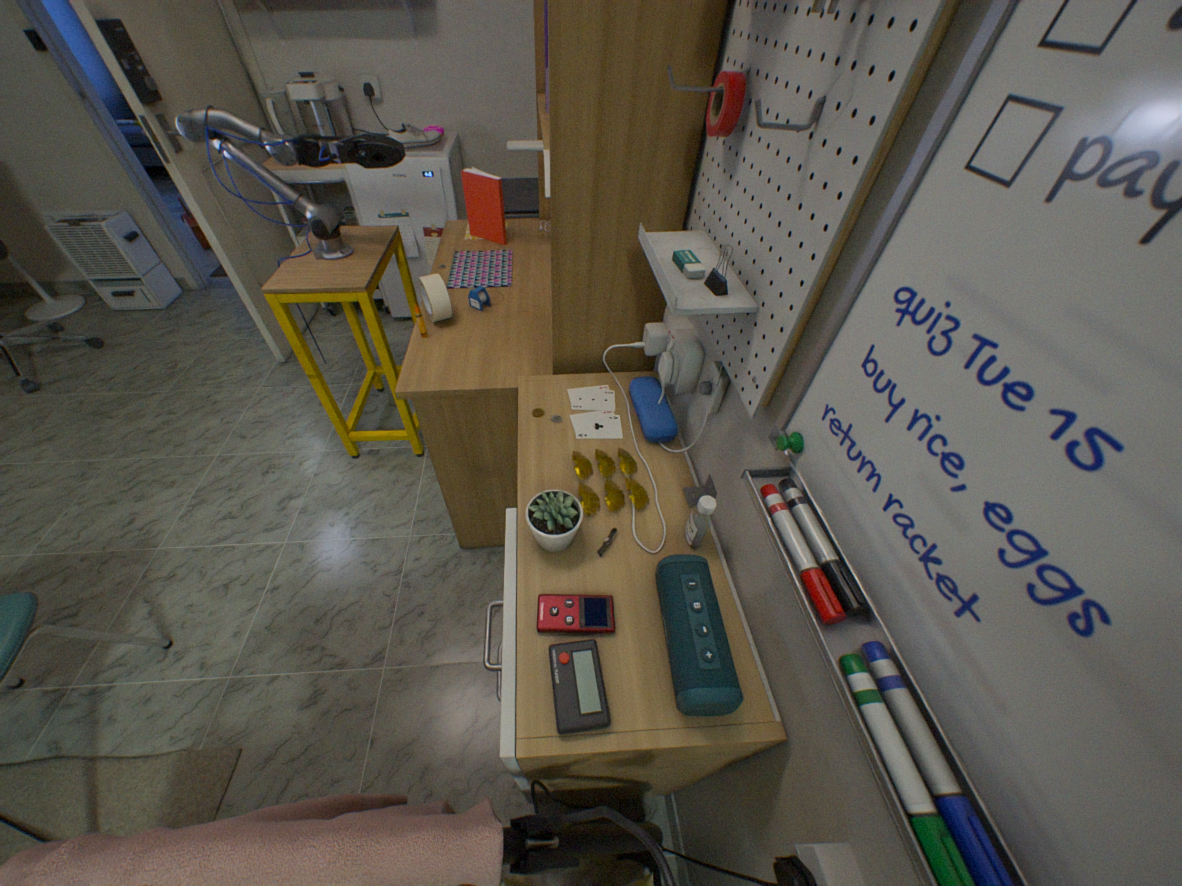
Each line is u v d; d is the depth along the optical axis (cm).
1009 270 24.5
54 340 228.3
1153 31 18.5
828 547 38.9
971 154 26.4
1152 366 19.0
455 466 121.7
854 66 33.7
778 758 53.8
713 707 47.8
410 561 152.1
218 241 183.7
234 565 151.3
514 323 120.1
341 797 69.0
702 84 62.5
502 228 150.4
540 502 62.6
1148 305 19.0
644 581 62.8
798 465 45.5
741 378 54.6
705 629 50.8
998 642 26.0
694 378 75.1
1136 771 20.1
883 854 37.1
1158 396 18.9
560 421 85.1
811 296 42.0
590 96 62.8
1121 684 20.5
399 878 43.4
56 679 127.0
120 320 258.8
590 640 55.5
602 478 75.6
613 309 88.1
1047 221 22.6
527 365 107.2
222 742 116.4
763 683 53.7
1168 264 18.4
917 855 26.1
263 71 207.9
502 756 49.0
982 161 25.8
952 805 26.9
